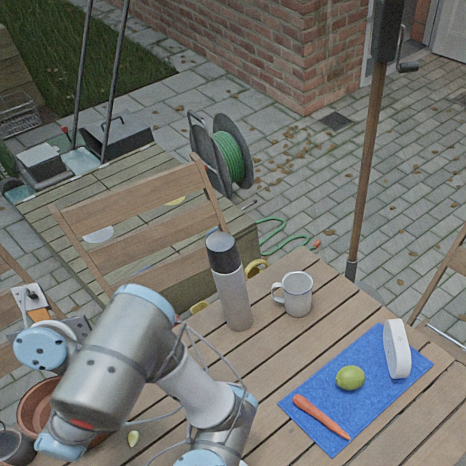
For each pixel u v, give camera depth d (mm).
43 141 2587
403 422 827
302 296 898
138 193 1019
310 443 803
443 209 2301
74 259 1723
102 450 794
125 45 3244
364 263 2091
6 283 1997
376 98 1071
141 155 2090
